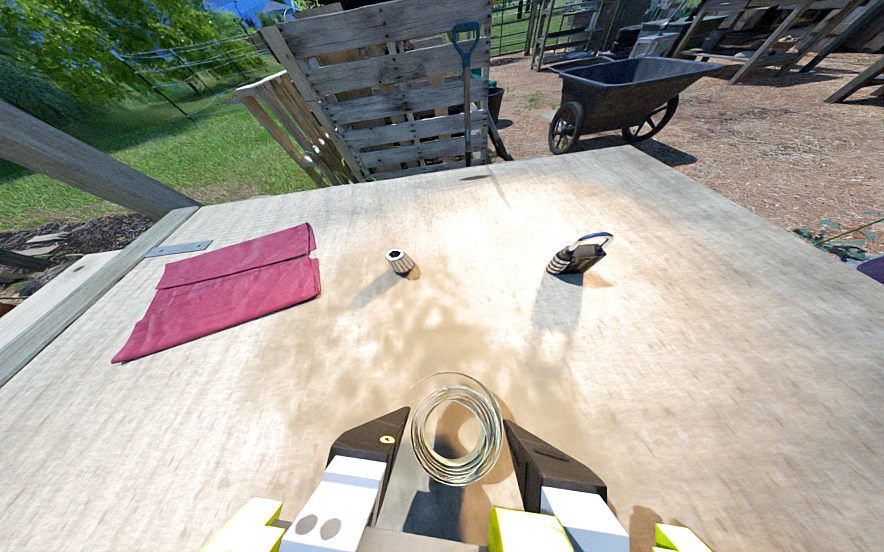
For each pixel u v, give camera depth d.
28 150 0.407
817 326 0.180
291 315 0.255
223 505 0.154
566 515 0.072
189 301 0.284
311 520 0.066
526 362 0.190
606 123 1.782
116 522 0.155
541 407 0.167
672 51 3.321
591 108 1.627
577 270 0.232
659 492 0.133
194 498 0.159
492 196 0.361
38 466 0.185
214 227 0.410
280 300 0.264
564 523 0.069
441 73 1.141
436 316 0.230
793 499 0.125
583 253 0.204
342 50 1.029
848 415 0.144
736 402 0.155
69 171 0.452
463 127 1.413
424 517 0.138
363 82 1.150
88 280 0.344
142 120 6.210
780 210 1.305
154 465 0.175
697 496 0.130
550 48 4.432
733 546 0.118
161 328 0.261
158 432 0.190
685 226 0.267
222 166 3.023
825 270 0.210
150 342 0.249
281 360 0.220
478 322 0.220
